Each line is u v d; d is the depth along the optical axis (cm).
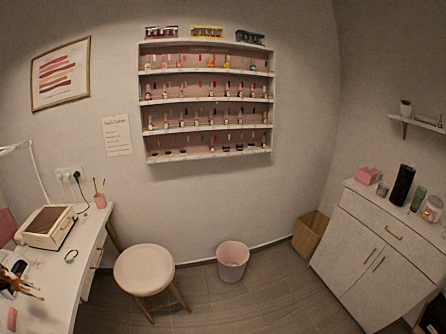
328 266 82.1
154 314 73.2
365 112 80.1
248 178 100.5
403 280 26.3
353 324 43.8
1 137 42.5
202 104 77.0
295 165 108.0
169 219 96.1
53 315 15.6
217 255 105.0
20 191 58.4
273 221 122.5
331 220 85.2
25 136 52.0
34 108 49.5
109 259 95.9
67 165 67.6
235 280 100.6
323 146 110.4
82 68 53.8
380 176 69.5
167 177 86.5
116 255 96.1
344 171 106.3
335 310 61.1
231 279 99.1
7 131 44.2
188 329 65.5
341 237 75.4
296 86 87.4
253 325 67.2
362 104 81.1
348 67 83.3
